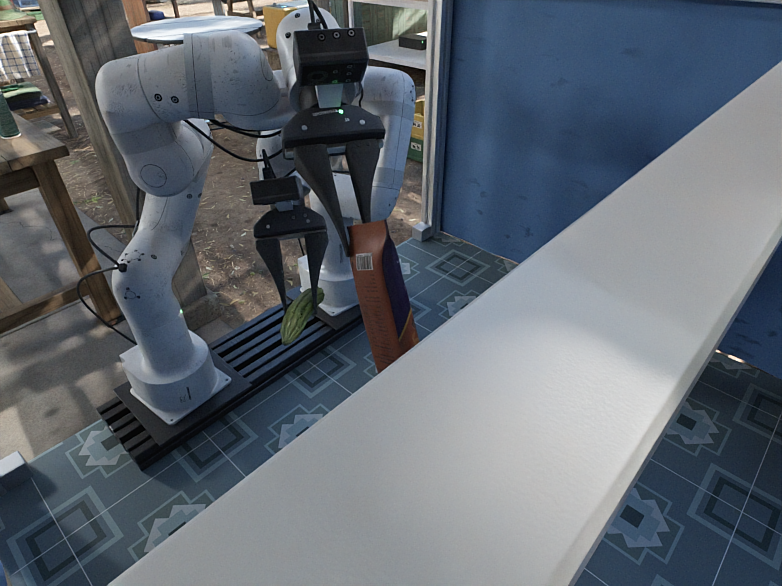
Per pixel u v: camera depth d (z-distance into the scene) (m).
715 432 0.879
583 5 0.918
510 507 0.059
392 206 0.942
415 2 4.698
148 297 0.742
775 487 0.795
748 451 0.848
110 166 1.741
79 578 0.696
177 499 0.789
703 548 0.721
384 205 0.924
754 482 0.803
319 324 1.056
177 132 0.634
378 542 0.055
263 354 1.005
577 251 0.102
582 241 0.105
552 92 1.034
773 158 0.138
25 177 1.800
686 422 0.897
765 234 0.106
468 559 0.054
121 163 1.702
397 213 3.008
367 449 0.065
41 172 1.809
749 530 0.741
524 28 1.012
